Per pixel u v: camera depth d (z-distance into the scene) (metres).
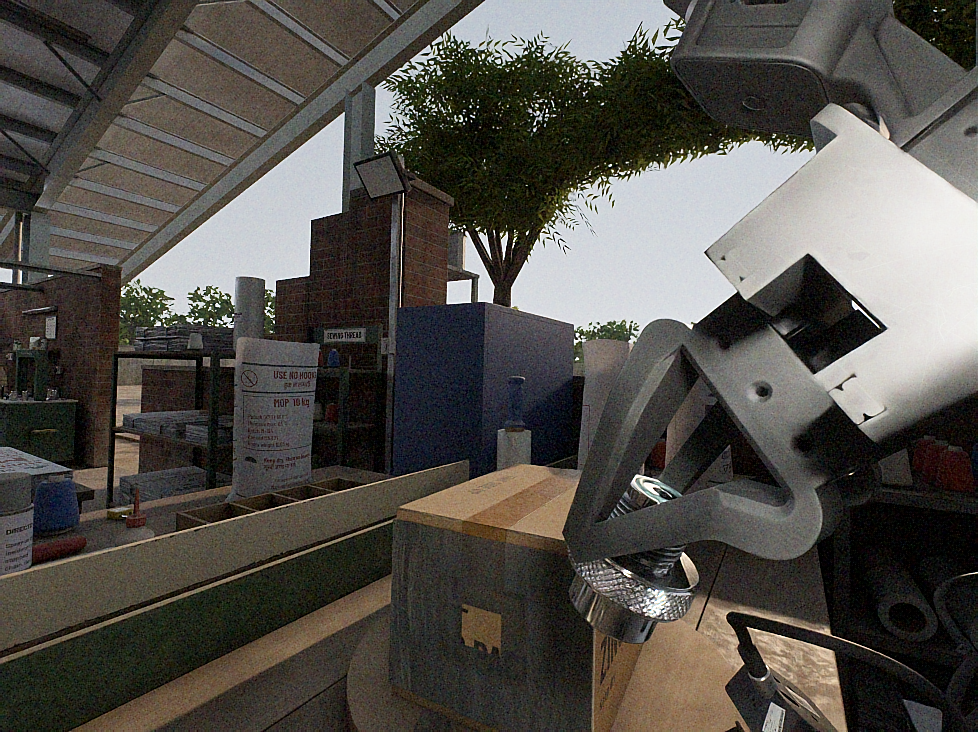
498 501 0.535
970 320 0.053
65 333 6.170
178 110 8.417
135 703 0.541
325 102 8.264
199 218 10.613
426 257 3.451
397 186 2.795
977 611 1.217
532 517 0.479
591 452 0.128
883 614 1.298
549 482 0.631
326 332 3.289
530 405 1.919
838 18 0.112
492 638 0.442
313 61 7.899
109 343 5.657
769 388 0.090
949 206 0.055
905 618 1.339
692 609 0.790
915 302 0.056
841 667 1.325
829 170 0.063
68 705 0.497
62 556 0.946
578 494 0.137
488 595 0.445
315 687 0.576
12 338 7.106
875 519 1.691
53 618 0.676
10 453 2.183
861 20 0.114
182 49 7.259
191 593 0.601
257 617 0.674
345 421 2.760
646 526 0.114
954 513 1.581
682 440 1.297
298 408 1.456
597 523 0.133
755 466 1.897
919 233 0.056
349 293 3.556
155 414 3.792
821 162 0.064
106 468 5.546
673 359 0.106
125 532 0.838
